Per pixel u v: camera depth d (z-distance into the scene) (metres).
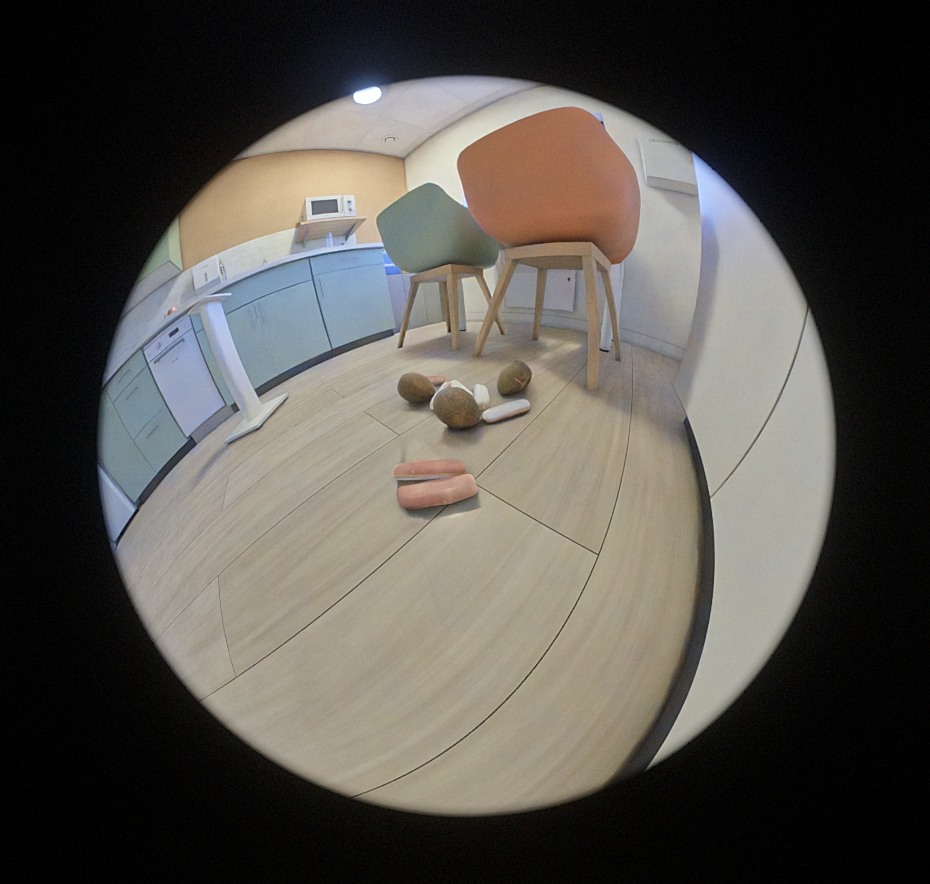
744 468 0.067
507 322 1.690
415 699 0.083
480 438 0.350
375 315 1.416
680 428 0.318
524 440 0.336
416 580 0.179
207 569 0.127
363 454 0.346
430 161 0.731
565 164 0.127
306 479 0.305
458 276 0.868
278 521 0.232
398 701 0.079
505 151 0.149
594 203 0.191
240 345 0.702
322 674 0.085
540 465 0.289
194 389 0.507
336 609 0.146
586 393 0.458
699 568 0.114
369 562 0.194
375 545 0.211
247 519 0.228
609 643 0.101
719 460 0.110
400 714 0.068
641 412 0.378
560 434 0.340
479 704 0.079
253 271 0.507
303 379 0.981
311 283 0.894
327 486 0.289
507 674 0.101
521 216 0.325
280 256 0.796
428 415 0.428
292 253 0.864
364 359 1.015
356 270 1.084
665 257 0.516
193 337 0.378
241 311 0.601
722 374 0.117
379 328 1.504
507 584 0.169
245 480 0.312
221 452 0.448
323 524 0.233
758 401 0.053
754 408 0.059
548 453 0.306
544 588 0.160
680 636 0.070
